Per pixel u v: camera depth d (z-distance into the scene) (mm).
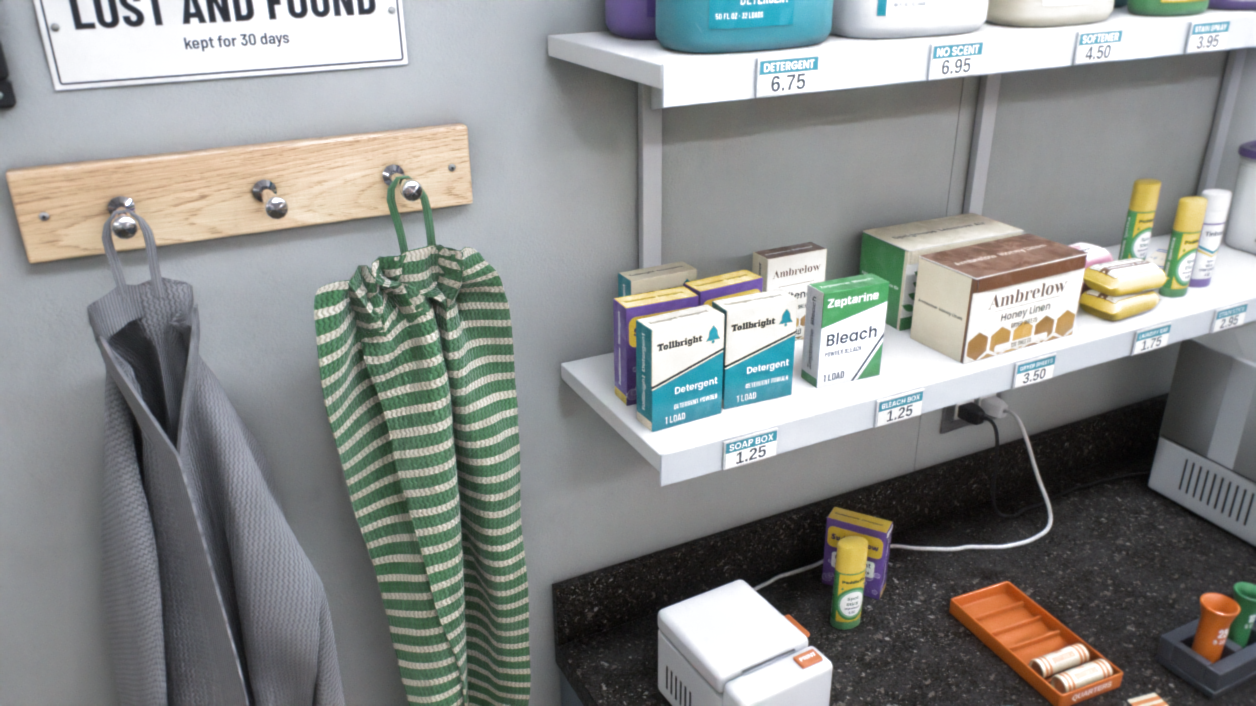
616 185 1107
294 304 991
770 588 1403
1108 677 1205
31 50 816
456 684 1101
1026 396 1578
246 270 958
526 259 1090
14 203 835
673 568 1338
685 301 1023
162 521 889
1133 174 1500
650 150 1096
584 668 1259
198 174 891
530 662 1307
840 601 1304
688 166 1140
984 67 952
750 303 1006
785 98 1167
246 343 984
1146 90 1445
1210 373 1488
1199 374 1505
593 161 1084
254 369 997
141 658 904
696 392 998
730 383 1022
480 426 1019
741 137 1159
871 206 1287
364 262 1008
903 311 1209
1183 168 1549
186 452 888
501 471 1050
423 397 967
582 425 1206
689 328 964
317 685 1022
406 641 1078
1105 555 1467
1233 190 1628
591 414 1206
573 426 1200
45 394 917
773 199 1212
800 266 1155
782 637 1122
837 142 1225
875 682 1231
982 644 1293
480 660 1215
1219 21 1076
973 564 1450
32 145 840
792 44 874
